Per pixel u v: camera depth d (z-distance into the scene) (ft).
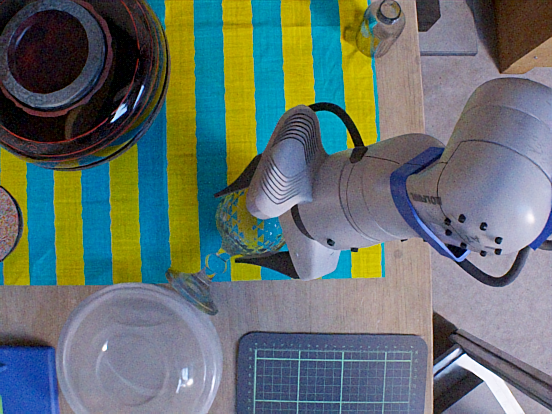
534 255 5.422
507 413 4.890
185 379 2.465
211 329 2.472
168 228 2.479
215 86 2.500
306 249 1.781
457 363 4.906
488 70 5.479
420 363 2.454
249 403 2.450
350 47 2.503
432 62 5.482
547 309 5.405
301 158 1.577
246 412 2.449
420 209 1.228
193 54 2.505
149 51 2.297
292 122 1.591
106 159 2.451
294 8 2.510
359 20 2.493
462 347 4.926
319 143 1.609
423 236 1.322
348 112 2.491
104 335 2.472
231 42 2.505
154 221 2.481
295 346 2.458
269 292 2.476
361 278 2.477
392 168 1.328
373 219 1.424
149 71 2.300
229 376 2.465
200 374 2.466
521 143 1.098
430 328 2.470
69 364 2.468
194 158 2.491
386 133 2.496
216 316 2.474
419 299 2.474
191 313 2.474
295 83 2.499
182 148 2.492
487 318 5.405
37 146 2.273
